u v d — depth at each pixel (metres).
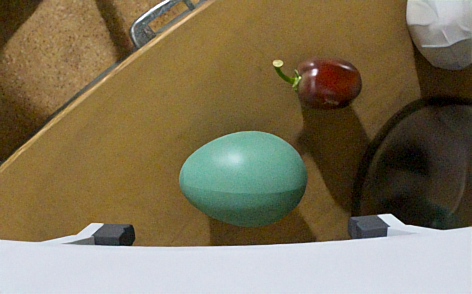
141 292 0.061
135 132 0.258
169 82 0.256
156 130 0.262
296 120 0.285
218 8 0.252
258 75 0.270
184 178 0.238
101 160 0.257
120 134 0.256
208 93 0.264
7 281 0.062
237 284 0.063
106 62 1.067
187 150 0.270
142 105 0.255
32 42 0.997
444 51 0.255
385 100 0.301
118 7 1.037
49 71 1.030
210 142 0.247
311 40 0.273
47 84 1.037
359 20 0.279
